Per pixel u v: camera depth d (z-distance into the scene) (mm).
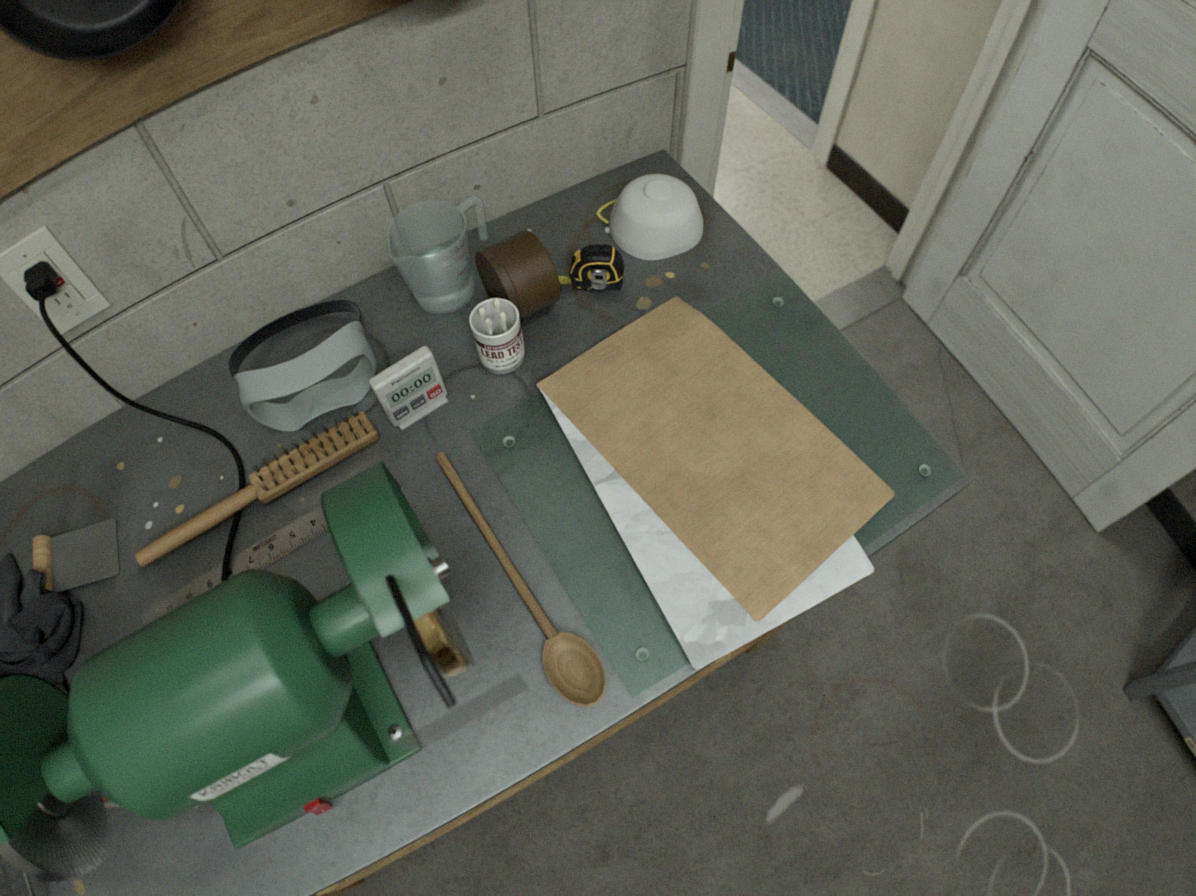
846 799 1366
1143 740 1376
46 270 558
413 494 702
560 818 1365
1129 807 1311
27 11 368
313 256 770
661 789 1388
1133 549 1588
